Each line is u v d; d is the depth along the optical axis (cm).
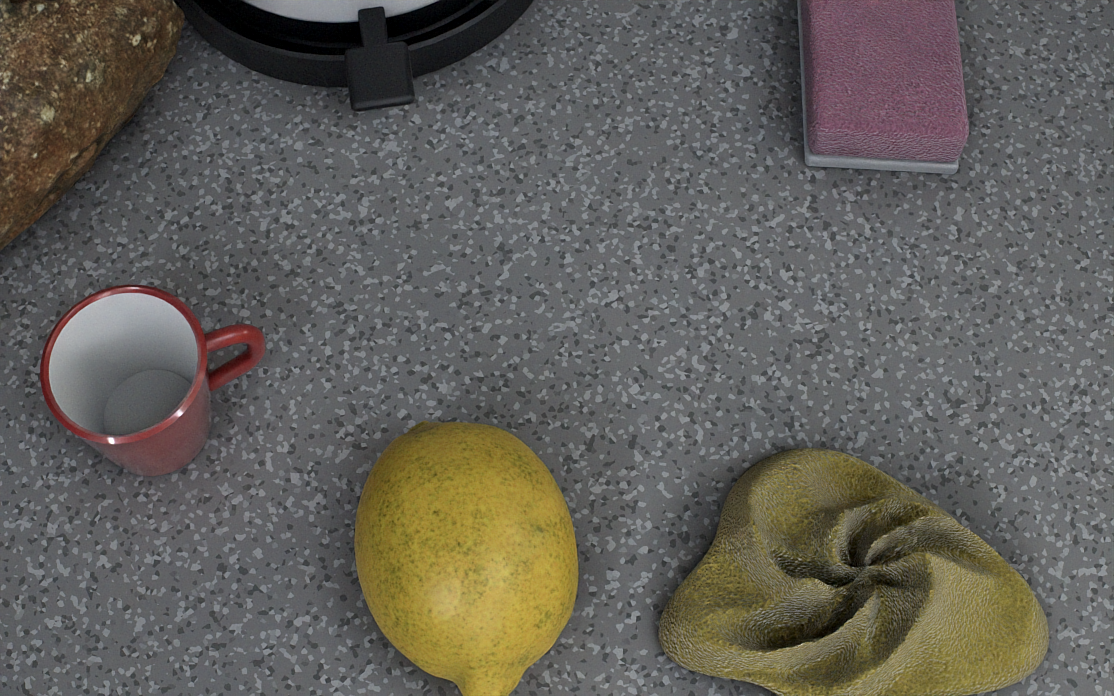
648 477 61.1
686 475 61.1
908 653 55.7
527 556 52.9
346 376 62.7
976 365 63.2
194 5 67.6
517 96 68.3
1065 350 63.6
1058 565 59.7
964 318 64.1
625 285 64.5
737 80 68.9
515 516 53.3
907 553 56.9
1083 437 61.9
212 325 63.6
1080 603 59.0
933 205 66.4
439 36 66.9
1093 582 59.4
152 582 59.0
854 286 64.7
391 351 63.2
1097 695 57.4
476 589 52.2
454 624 52.4
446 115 67.9
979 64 69.5
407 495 53.5
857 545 57.6
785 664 56.3
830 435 61.9
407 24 66.9
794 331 63.8
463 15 68.1
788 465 59.0
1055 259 65.4
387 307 64.0
